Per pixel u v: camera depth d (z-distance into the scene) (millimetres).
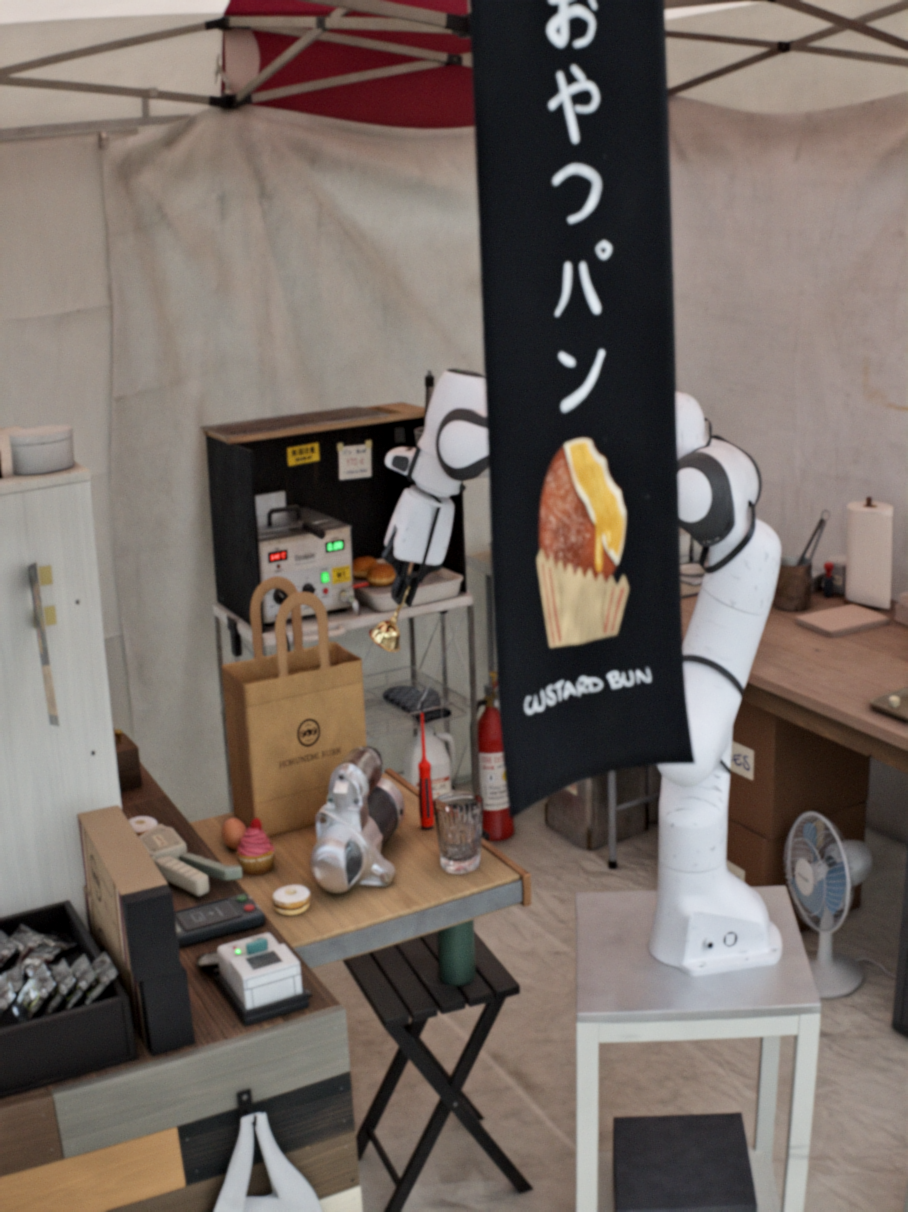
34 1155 1603
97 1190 1655
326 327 4140
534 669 1069
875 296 3756
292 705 2363
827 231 3898
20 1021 1643
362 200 4159
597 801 4072
